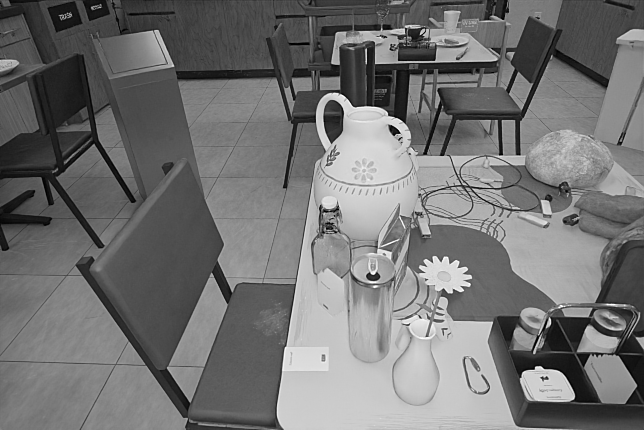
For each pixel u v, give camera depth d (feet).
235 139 10.149
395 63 6.175
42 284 6.070
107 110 12.272
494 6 13.060
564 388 1.645
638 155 8.654
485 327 2.049
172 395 2.761
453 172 3.349
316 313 2.167
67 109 6.182
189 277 2.898
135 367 4.824
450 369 1.862
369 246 2.606
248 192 8.023
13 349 5.109
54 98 5.830
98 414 4.360
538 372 1.708
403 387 1.651
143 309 2.369
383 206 2.317
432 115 9.624
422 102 10.926
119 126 7.107
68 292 5.909
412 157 3.320
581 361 1.738
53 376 4.767
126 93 6.336
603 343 1.759
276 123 10.907
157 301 2.506
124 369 4.807
